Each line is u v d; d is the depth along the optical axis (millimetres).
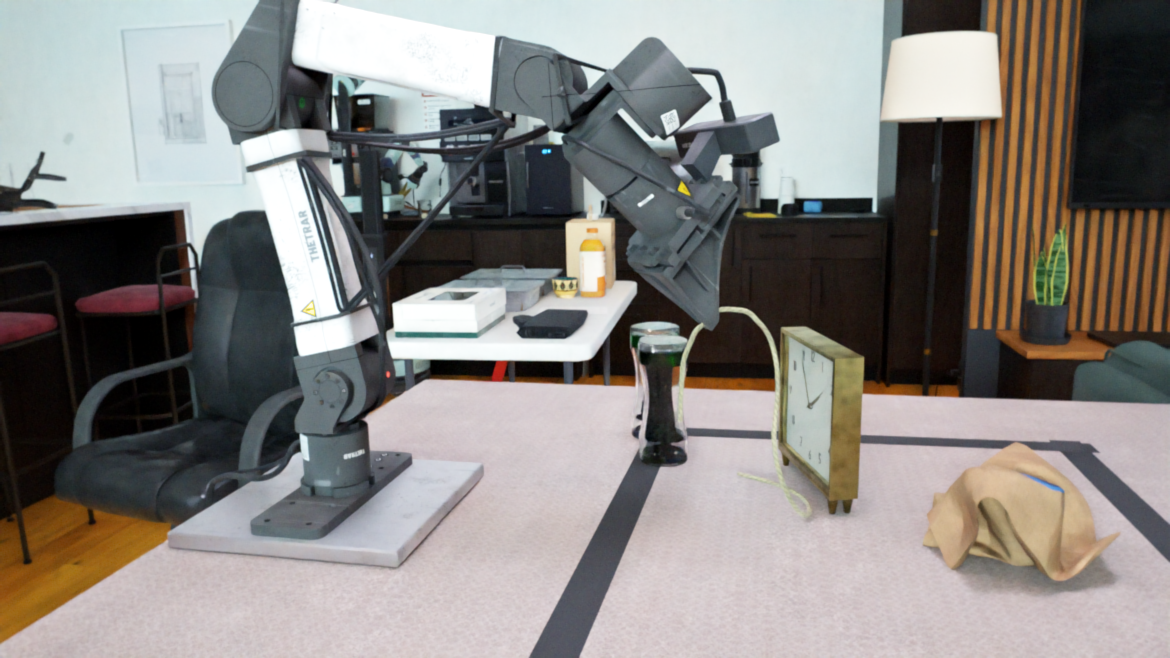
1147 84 2899
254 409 2299
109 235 3490
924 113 2844
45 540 2812
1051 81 3049
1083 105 2945
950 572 673
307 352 764
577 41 5057
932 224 3068
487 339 2263
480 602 642
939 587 650
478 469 889
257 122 719
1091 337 3037
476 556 719
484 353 2217
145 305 3142
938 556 701
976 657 557
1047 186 3116
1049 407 1114
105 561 2654
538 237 4682
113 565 2626
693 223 716
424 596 653
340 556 708
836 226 4496
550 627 605
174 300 3280
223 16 5384
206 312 2318
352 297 774
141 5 5460
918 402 1150
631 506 818
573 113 683
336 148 4927
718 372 4817
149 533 2859
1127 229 3098
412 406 1178
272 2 697
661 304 4727
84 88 5634
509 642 587
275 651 580
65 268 3260
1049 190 3102
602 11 5001
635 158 697
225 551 731
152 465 1888
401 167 5377
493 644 585
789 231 4540
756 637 587
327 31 711
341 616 625
